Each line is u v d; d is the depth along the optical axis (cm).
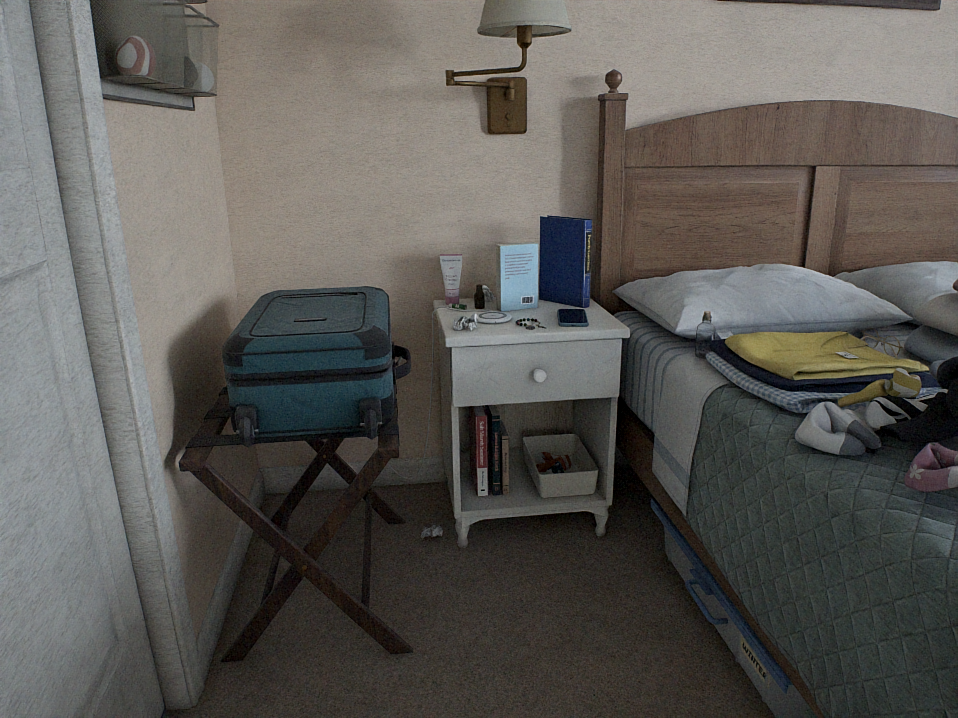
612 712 132.1
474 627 156.8
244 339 129.8
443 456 216.1
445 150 194.2
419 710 133.7
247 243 195.4
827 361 133.0
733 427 127.1
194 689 134.5
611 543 188.2
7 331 86.2
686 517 146.9
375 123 189.7
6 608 81.8
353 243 199.0
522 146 196.4
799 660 105.2
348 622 159.1
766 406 125.4
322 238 197.5
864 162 202.0
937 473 87.7
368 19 181.4
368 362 131.2
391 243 200.3
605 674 141.9
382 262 201.7
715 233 203.7
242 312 201.2
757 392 127.4
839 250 210.5
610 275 202.1
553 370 171.6
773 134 196.3
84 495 107.4
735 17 192.2
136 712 118.5
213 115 180.8
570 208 203.4
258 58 181.1
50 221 98.9
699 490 139.6
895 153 202.3
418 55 185.7
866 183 204.5
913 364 127.0
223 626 157.9
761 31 194.2
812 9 193.9
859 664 89.6
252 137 186.9
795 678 110.0
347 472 193.0
